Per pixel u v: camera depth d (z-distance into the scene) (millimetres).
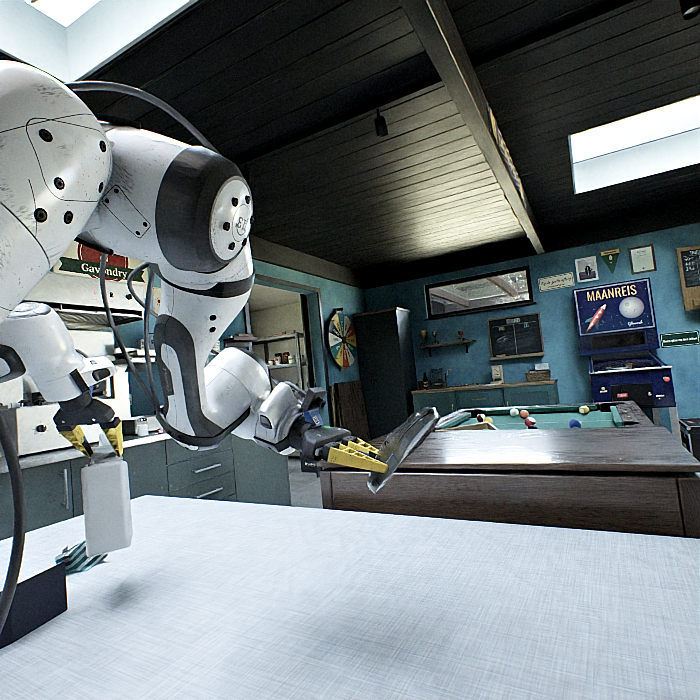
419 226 4322
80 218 290
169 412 636
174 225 337
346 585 837
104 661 671
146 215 339
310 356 5091
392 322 5478
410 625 686
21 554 279
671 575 757
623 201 4185
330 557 975
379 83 2126
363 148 2729
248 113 2259
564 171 3362
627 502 1027
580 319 4712
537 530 1011
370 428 5602
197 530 1256
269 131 2438
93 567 1054
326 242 4538
